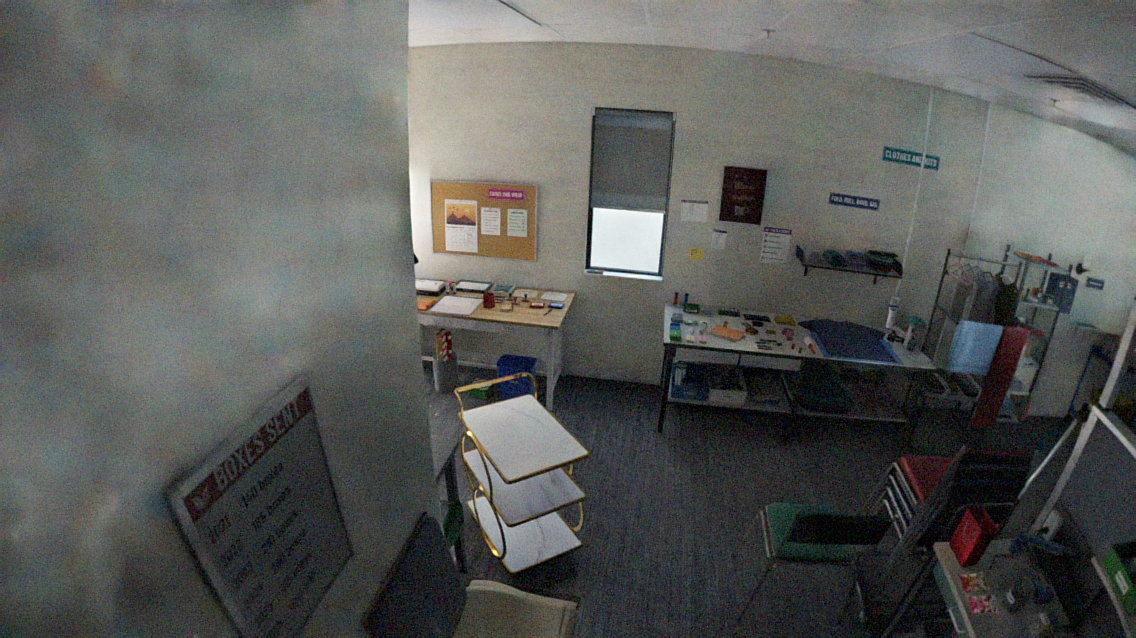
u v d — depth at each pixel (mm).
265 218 673
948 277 3581
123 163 416
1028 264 3064
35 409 327
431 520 1332
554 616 1440
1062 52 1131
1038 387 3718
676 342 3423
